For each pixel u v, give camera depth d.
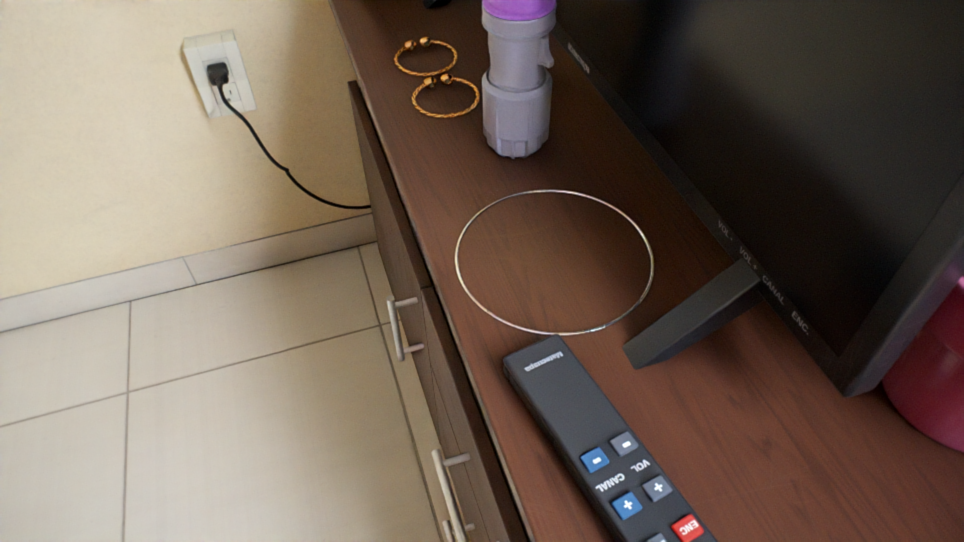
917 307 0.312
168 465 1.076
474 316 0.484
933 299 0.311
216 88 1.014
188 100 1.061
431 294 0.747
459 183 0.583
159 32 0.974
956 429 0.390
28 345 1.242
